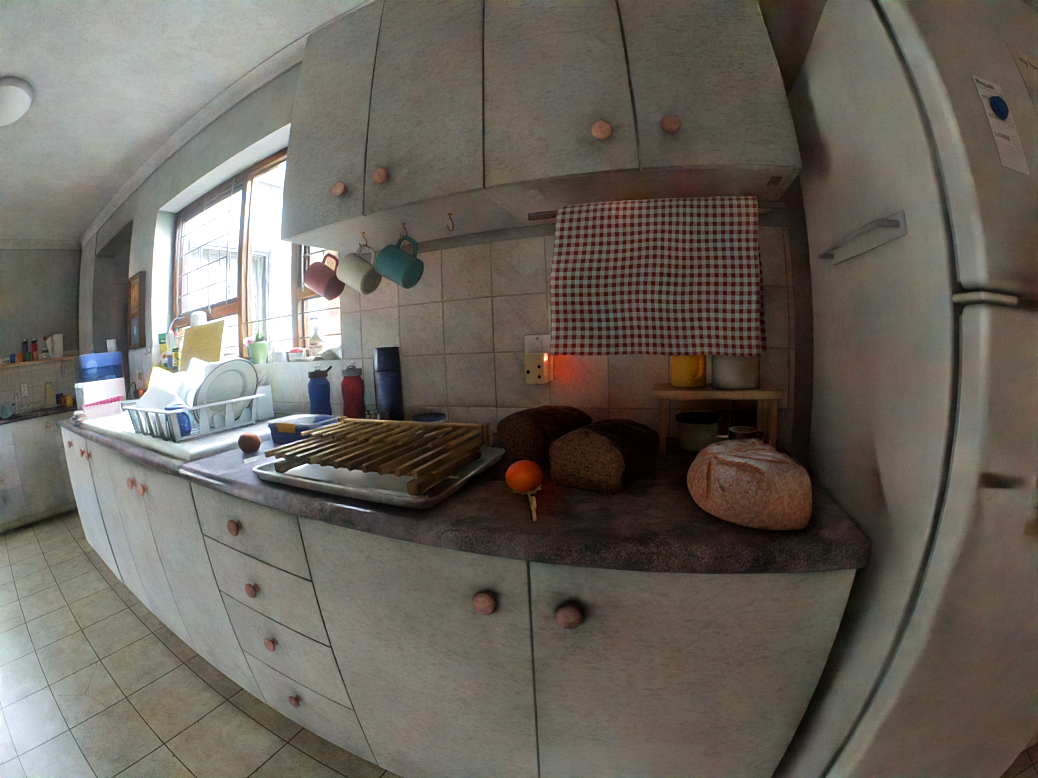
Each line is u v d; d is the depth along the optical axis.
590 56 0.669
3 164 0.749
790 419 0.930
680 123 0.621
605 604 0.526
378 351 1.122
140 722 0.675
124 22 0.599
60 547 1.517
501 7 0.703
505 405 1.157
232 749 0.749
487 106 0.746
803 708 0.446
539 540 0.521
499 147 0.750
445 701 0.648
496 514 0.602
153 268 1.779
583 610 0.537
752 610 0.464
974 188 0.230
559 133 0.712
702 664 0.492
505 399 1.155
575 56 0.677
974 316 0.265
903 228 0.384
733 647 0.476
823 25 0.420
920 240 0.353
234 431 1.145
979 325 0.258
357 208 0.867
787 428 0.935
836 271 0.652
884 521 0.458
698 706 0.500
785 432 0.937
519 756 0.619
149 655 1.018
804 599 0.440
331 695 0.770
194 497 0.835
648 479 0.722
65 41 0.448
